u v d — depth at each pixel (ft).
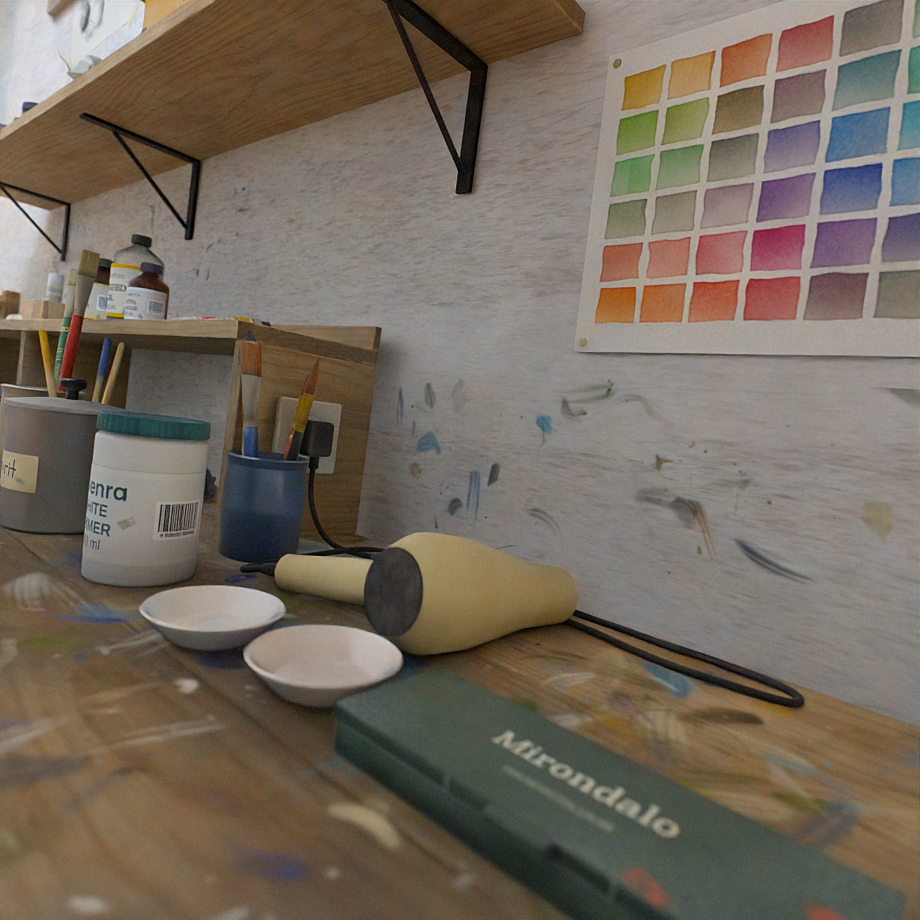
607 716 1.227
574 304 2.115
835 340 1.601
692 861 0.712
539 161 2.238
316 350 2.371
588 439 2.056
